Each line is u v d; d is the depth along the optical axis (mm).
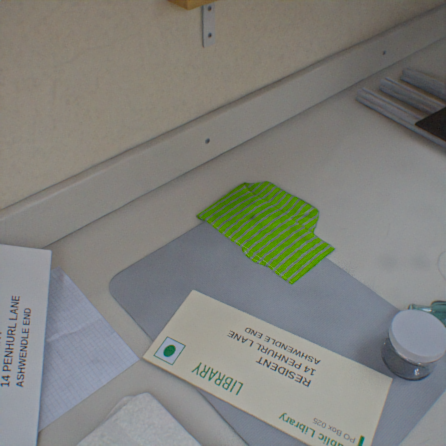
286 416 478
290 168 771
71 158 625
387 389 498
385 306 577
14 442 453
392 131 846
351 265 627
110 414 472
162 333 545
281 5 735
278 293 590
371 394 494
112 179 664
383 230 673
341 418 477
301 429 469
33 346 514
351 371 513
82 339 547
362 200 717
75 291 596
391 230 673
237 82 760
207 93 729
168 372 519
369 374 510
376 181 749
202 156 766
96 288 600
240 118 780
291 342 537
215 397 496
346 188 737
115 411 473
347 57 895
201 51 677
